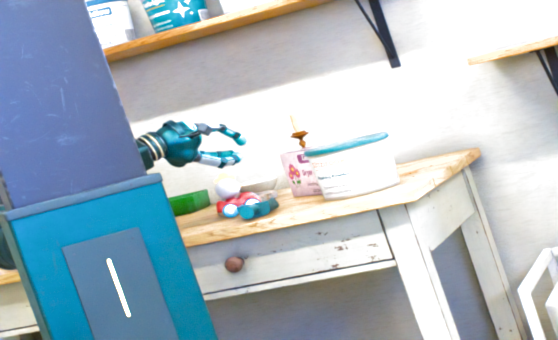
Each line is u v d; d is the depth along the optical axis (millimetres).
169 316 1720
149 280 1713
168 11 2510
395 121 2562
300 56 2608
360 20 2547
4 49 1678
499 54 2203
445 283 2591
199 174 2743
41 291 1664
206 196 2661
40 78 1693
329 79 2595
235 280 2109
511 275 2538
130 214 1711
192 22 2519
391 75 2546
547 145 2462
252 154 2689
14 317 2283
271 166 2679
